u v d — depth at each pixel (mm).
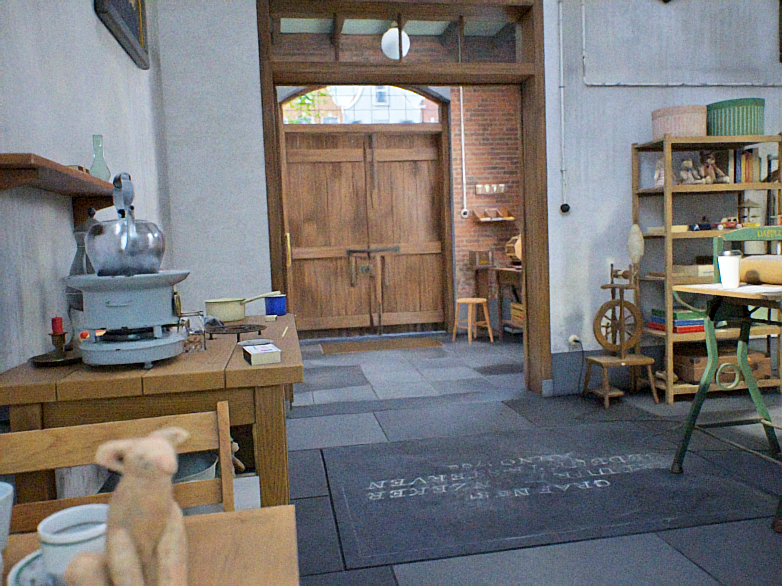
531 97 4264
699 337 4059
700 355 4219
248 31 3877
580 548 2231
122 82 2792
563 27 4218
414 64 4052
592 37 4257
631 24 4299
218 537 781
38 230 1730
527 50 4289
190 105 3847
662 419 3729
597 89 4287
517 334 7250
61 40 2004
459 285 7370
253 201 3947
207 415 1204
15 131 1611
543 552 2214
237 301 2227
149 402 1387
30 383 1279
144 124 3219
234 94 3886
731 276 2548
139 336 1382
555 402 4208
